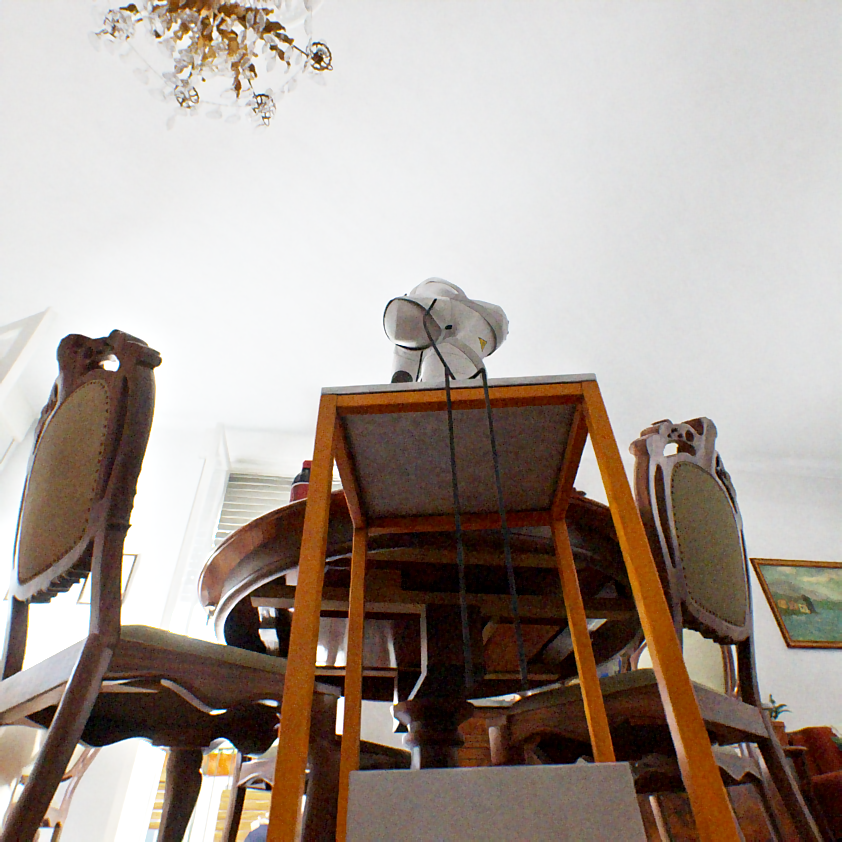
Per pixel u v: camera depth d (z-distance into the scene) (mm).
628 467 4929
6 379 2770
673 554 1162
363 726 3304
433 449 898
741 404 4555
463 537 1079
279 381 4253
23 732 1727
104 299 3633
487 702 3001
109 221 3209
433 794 530
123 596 3571
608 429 725
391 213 3214
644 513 1180
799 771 3423
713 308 3783
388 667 1732
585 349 4056
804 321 3884
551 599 1374
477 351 1064
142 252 3372
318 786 904
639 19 2498
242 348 3988
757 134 2896
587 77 2679
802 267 3538
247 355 4041
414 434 868
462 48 2577
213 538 3890
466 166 3009
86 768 2817
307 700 534
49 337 3871
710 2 2452
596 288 3643
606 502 4644
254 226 3258
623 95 2744
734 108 2796
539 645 1561
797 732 3553
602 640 1717
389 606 1324
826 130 2885
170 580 3698
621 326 3894
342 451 859
